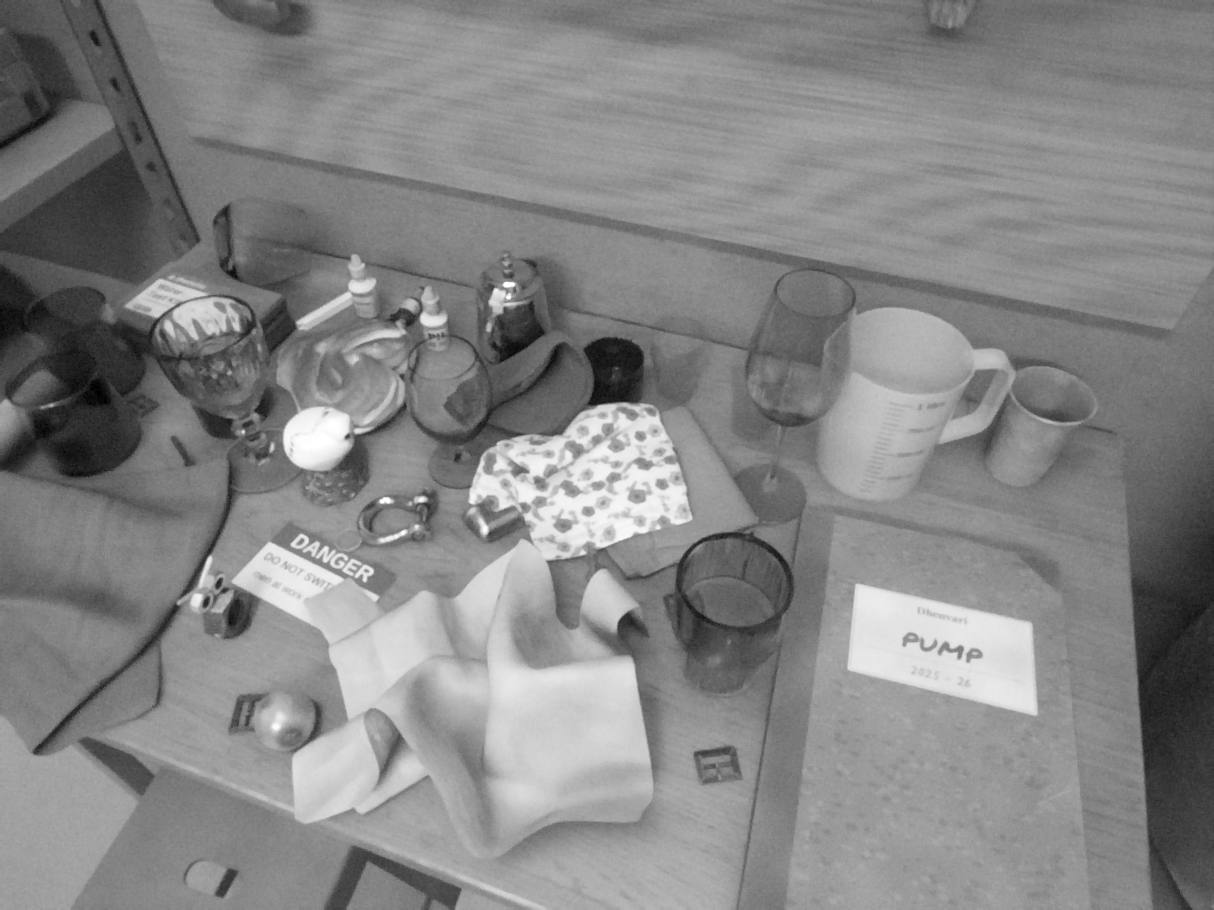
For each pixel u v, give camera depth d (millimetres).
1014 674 628
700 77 717
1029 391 759
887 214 748
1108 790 591
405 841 569
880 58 658
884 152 709
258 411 816
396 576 708
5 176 872
